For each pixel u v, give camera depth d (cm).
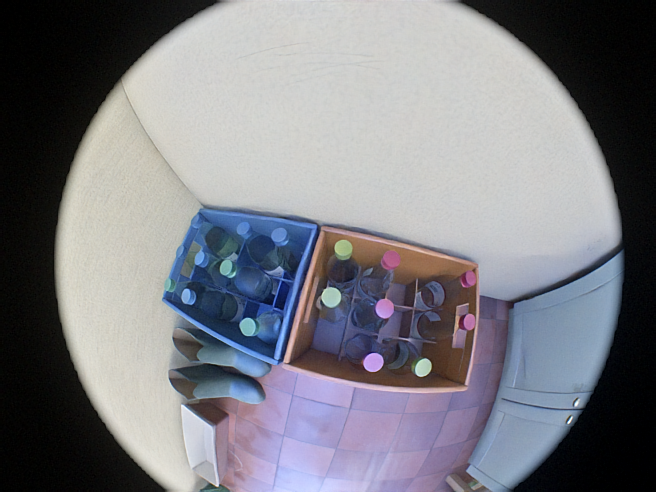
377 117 15.3
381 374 34.4
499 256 31.5
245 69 9.5
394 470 32.4
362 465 34.9
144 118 9.8
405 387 25.8
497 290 49.9
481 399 41.9
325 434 41.5
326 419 44.1
